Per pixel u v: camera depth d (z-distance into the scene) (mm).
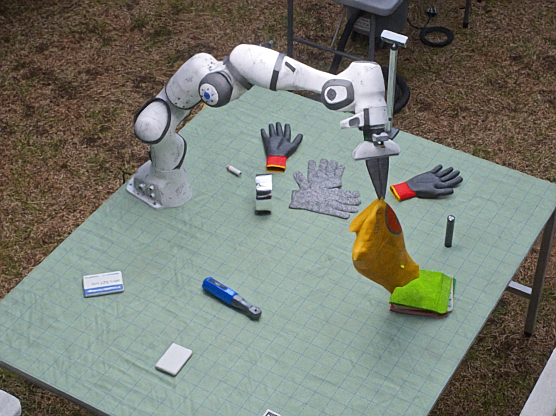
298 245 3743
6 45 5856
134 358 3391
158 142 3643
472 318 3505
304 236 3774
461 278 3630
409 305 3498
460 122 5375
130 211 3866
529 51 5801
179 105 3586
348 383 3319
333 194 3894
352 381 3325
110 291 3576
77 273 3651
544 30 5942
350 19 5572
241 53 3361
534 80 5624
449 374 3343
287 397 3282
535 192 3932
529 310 4315
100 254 3714
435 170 3988
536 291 4241
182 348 3400
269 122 4222
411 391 3297
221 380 3329
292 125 4209
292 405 3261
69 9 6100
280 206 3883
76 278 3635
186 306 3544
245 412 3243
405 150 4101
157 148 3723
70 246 3742
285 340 3441
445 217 3840
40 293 3587
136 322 3496
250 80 3362
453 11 6080
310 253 3715
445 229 3797
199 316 3514
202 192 3936
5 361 3384
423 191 3894
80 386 3314
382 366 3366
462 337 3448
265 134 4137
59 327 3482
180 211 3865
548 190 3939
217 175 4002
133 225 3815
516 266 3669
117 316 3514
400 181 3976
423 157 4072
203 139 4150
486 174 4002
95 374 3347
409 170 4019
